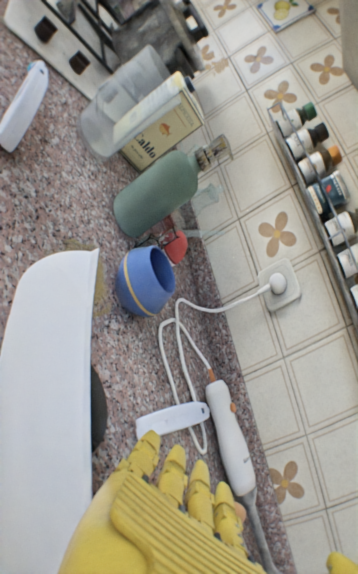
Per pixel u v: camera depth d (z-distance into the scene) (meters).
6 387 0.158
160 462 0.365
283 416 0.599
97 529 0.060
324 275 0.602
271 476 0.590
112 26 0.761
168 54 0.617
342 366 0.561
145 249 0.402
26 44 0.369
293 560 0.527
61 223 0.349
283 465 0.582
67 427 0.145
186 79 0.511
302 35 0.694
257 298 0.661
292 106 0.682
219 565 0.070
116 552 0.053
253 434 0.602
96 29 0.578
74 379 0.161
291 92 0.688
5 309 0.237
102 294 0.381
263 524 0.560
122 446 0.316
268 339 0.637
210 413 0.549
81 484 0.132
